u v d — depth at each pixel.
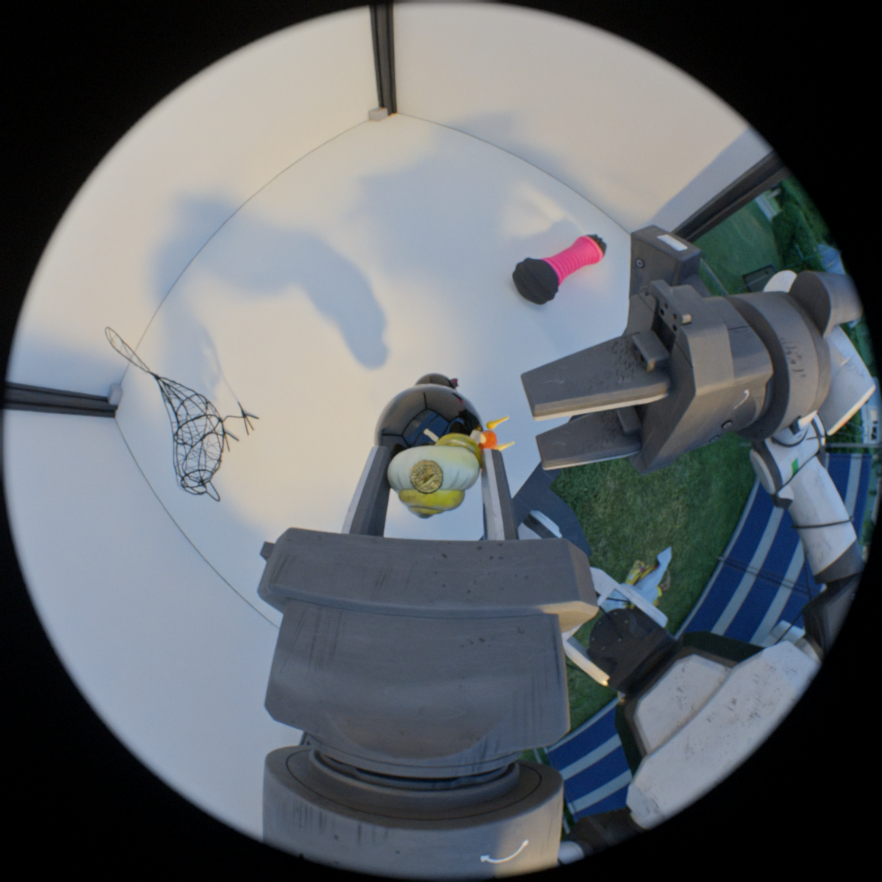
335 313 0.314
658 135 0.134
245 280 0.306
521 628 0.064
